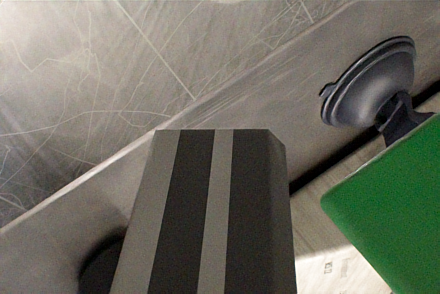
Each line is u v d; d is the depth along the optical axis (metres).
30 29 0.255
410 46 0.424
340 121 0.436
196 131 0.101
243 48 0.338
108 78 0.298
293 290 0.072
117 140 0.332
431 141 0.248
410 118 0.408
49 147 0.307
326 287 0.500
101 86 0.299
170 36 0.302
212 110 0.361
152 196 0.085
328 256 0.455
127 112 0.322
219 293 0.069
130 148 0.343
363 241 0.237
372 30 0.397
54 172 0.322
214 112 0.363
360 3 0.370
